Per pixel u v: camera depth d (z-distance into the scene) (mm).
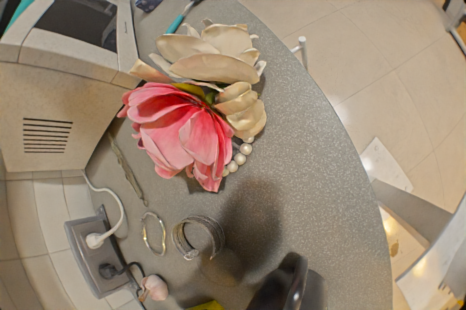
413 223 271
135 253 282
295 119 157
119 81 216
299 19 946
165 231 231
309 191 151
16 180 186
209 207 199
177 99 133
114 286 233
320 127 147
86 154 327
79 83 169
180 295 229
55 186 303
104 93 218
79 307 174
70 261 241
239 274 181
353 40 789
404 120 668
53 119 181
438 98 492
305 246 149
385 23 635
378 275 106
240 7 182
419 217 259
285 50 159
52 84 134
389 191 533
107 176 321
